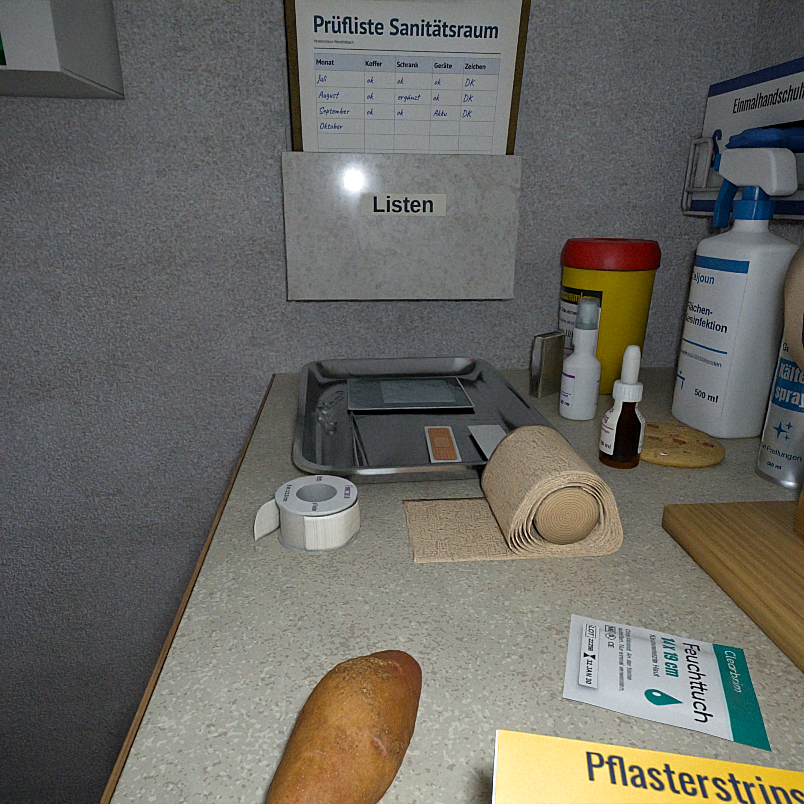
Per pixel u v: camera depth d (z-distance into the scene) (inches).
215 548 15.07
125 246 27.63
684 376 23.29
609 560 14.73
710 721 10.21
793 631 11.47
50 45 19.69
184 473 31.29
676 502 17.58
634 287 25.56
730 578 13.29
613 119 27.81
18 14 19.37
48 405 29.57
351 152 24.90
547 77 27.02
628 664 11.33
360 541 15.42
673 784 5.84
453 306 29.83
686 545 14.97
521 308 30.16
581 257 25.71
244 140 26.71
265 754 9.57
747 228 20.91
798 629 11.43
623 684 10.87
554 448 15.47
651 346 31.40
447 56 23.49
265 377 30.09
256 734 9.92
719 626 12.53
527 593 13.47
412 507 17.05
